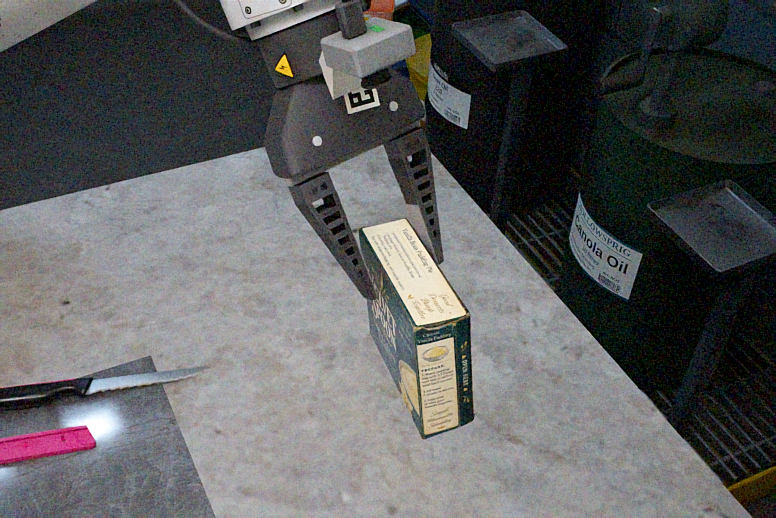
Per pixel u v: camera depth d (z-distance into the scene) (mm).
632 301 1731
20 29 479
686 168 1508
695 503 803
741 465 1742
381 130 533
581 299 1833
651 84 1668
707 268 1312
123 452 815
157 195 1089
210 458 817
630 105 1612
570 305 1880
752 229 1397
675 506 800
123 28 3121
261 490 794
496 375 903
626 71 1698
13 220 1044
